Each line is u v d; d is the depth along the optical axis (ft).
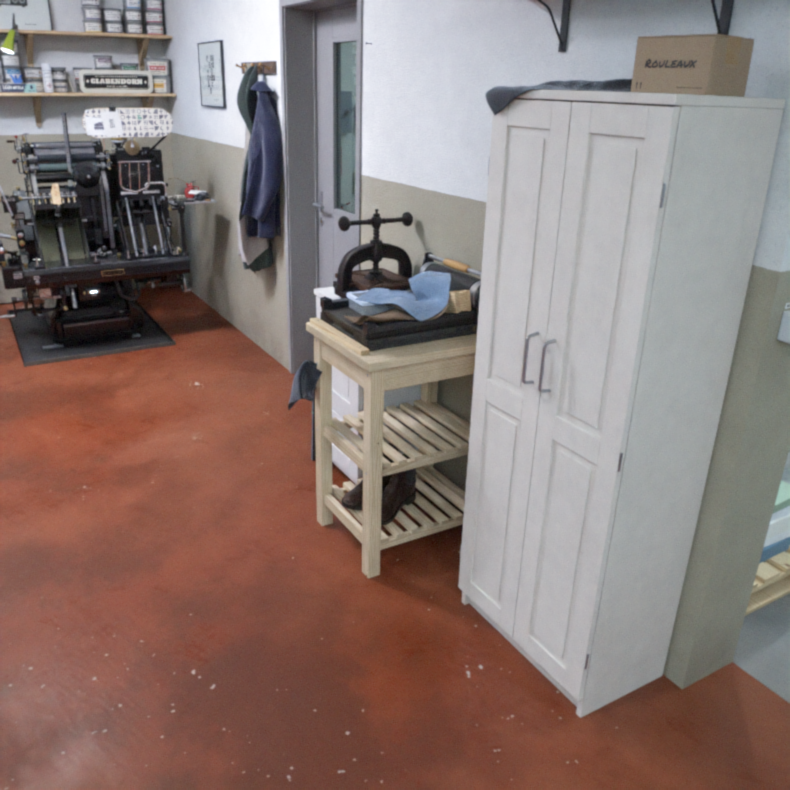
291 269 14.247
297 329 14.766
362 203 11.284
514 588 7.403
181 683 7.222
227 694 7.109
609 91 5.614
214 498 10.485
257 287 16.042
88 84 17.751
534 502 6.877
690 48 5.096
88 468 11.194
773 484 6.774
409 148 9.884
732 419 6.268
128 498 10.420
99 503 10.275
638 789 6.218
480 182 8.694
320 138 13.457
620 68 6.633
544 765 6.434
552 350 6.293
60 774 6.207
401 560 9.223
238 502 10.402
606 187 5.466
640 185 5.178
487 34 8.116
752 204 5.569
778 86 5.403
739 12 5.557
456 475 10.301
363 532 8.741
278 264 14.736
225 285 18.017
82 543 9.372
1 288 19.226
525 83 7.736
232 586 8.656
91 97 18.727
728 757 6.536
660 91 5.360
